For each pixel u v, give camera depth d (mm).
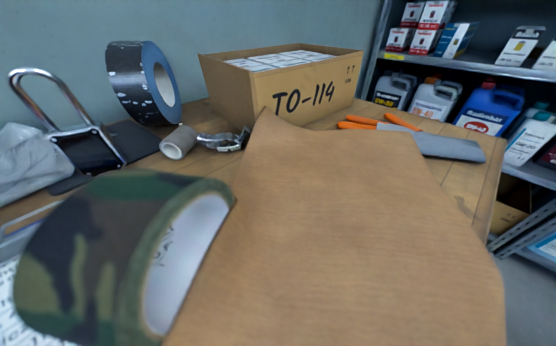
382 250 170
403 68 1202
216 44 490
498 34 971
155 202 93
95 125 233
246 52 429
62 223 87
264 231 187
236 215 162
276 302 147
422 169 273
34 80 319
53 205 212
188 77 480
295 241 185
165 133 366
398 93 1053
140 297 83
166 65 380
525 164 872
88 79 362
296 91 331
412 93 1126
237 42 525
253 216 192
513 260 1050
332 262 167
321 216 202
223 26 483
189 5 416
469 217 218
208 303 121
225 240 146
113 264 77
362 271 158
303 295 151
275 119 320
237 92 313
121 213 88
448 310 141
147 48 313
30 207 228
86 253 80
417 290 147
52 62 324
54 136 217
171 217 96
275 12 563
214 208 161
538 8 859
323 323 137
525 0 872
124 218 87
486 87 830
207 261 129
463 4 1004
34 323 83
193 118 417
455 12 1036
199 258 164
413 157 289
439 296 147
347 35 850
